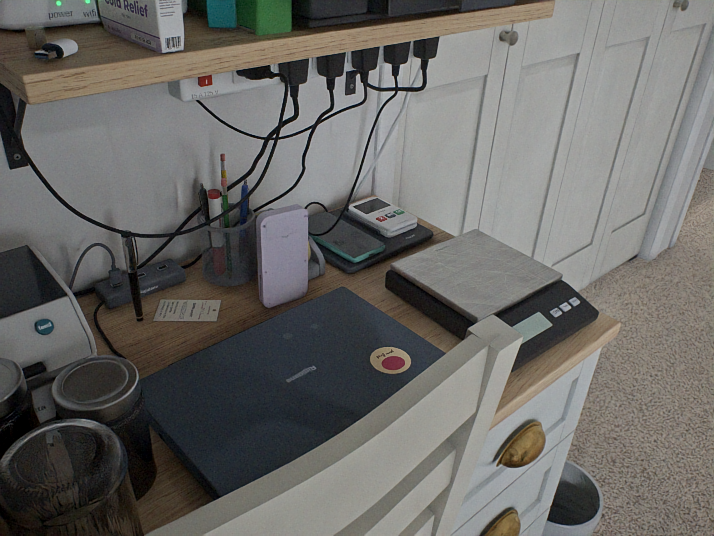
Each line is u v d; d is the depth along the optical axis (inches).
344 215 44.43
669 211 96.65
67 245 34.88
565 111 67.58
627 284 94.59
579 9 60.80
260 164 41.36
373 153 48.06
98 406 21.42
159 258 39.25
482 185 62.62
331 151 45.08
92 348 27.23
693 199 121.33
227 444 26.05
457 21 28.74
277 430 26.82
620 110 75.67
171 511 24.45
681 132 90.46
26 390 22.79
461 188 60.49
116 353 31.77
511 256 38.05
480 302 33.83
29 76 17.97
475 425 22.94
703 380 77.05
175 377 29.24
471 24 29.46
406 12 25.07
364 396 28.78
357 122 45.57
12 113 30.02
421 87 33.62
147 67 20.12
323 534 17.64
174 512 24.42
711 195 123.23
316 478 16.16
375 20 26.49
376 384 29.48
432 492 23.89
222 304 35.93
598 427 69.80
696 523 59.81
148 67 20.14
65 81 18.66
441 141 55.39
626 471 64.83
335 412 27.85
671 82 81.91
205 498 25.02
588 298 91.02
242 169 40.57
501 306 33.64
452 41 50.79
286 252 34.62
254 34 23.31
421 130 52.98
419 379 19.25
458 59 52.20
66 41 19.52
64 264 35.24
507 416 30.72
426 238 42.79
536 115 63.81
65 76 18.60
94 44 21.07
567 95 66.76
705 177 130.45
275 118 40.59
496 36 54.21
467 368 20.26
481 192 63.04
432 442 20.50
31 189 32.31
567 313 34.97
